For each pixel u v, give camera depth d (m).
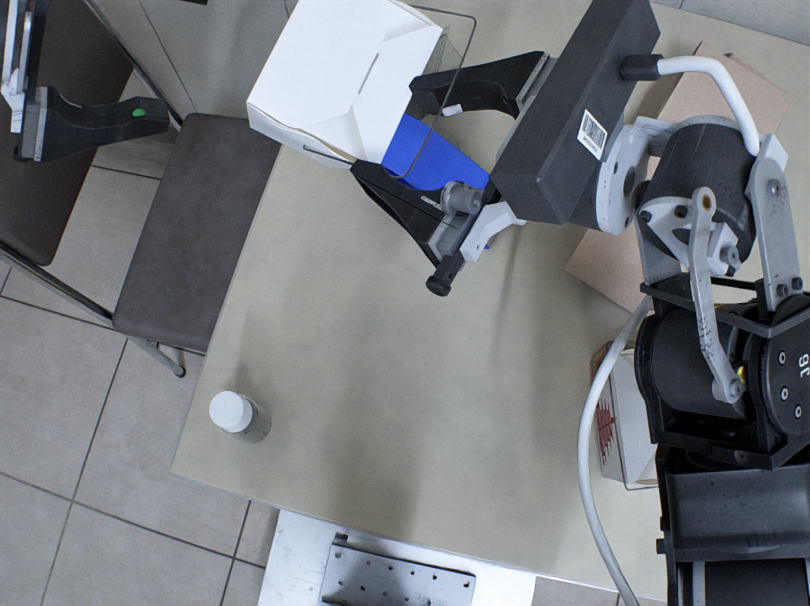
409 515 0.590
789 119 0.731
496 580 0.823
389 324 0.652
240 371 0.637
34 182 0.757
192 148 1.052
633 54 0.277
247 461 0.608
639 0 0.274
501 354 0.640
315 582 0.824
